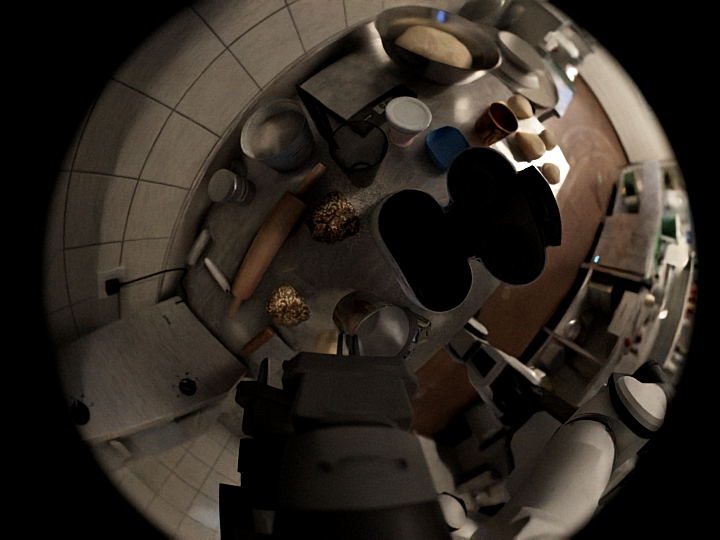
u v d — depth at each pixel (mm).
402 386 125
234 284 366
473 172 211
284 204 328
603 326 1008
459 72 213
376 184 375
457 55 206
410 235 364
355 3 121
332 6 113
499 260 250
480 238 294
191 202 307
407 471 53
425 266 331
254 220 391
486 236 282
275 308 393
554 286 1342
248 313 441
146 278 283
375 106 307
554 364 1242
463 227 310
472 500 898
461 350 684
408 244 345
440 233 318
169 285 376
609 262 875
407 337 252
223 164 322
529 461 164
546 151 330
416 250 326
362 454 58
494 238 267
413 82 309
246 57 143
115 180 95
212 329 457
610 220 967
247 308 438
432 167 364
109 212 110
